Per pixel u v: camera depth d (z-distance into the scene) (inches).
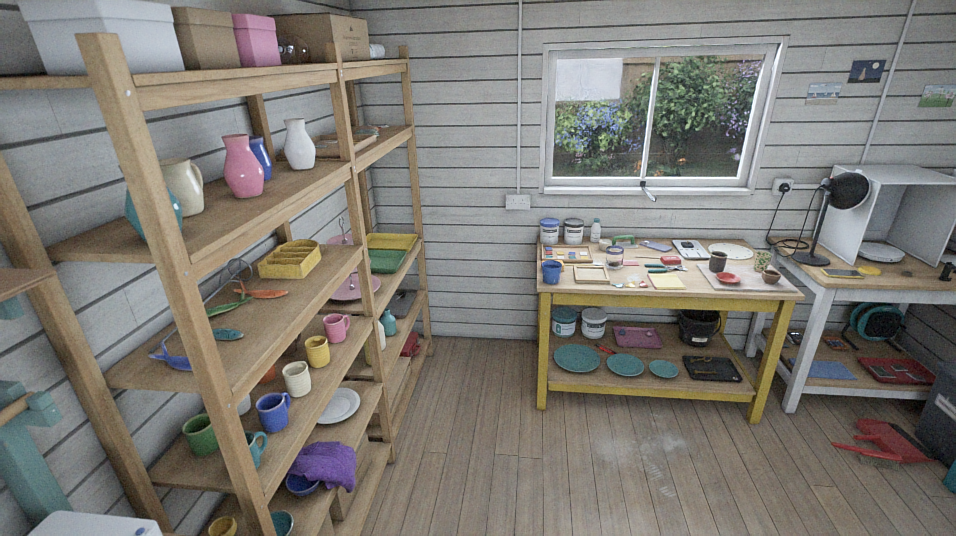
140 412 46.83
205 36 39.23
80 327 38.63
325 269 61.68
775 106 93.94
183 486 46.14
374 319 75.25
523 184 107.20
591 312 111.77
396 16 95.67
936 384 86.14
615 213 107.38
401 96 102.30
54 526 32.92
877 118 92.23
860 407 98.64
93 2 29.66
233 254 39.91
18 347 35.56
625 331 113.35
